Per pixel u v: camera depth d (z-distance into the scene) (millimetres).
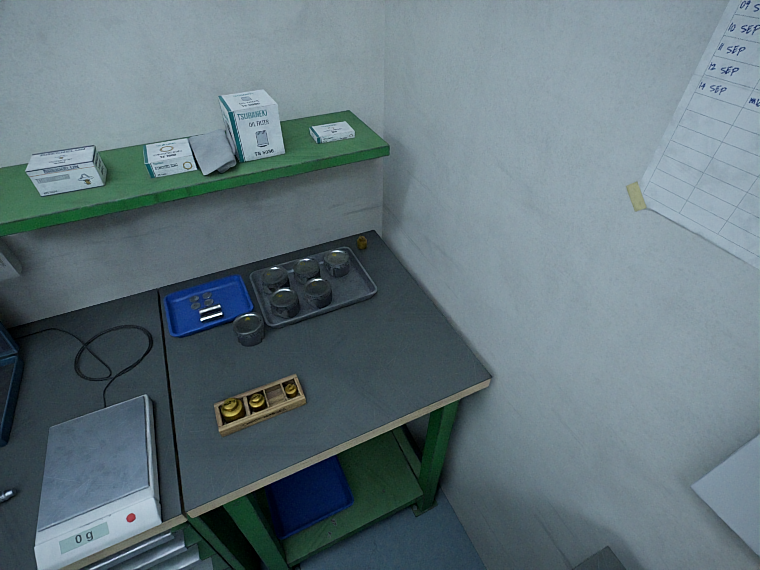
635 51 473
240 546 1151
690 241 480
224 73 890
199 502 735
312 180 1147
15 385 895
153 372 940
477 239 879
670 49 440
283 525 1353
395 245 1311
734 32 386
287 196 1144
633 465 663
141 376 931
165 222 1041
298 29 898
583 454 769
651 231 519
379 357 972
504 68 665
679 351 533
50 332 1027
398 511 1553
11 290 983
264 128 819
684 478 582
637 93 485
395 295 1128
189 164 805
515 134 686
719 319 476
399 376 933
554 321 734
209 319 1041
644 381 596
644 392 601
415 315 1073
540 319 767
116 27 767
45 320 1057
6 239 910
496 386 989
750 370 461
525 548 1102
